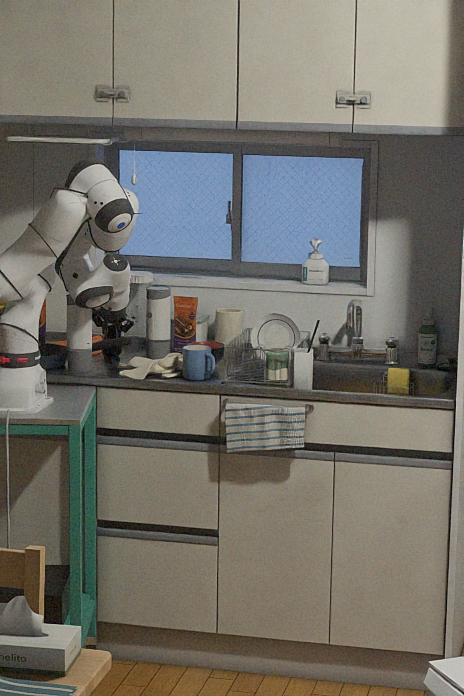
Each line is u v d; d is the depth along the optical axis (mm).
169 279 4966
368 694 4494
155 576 4616
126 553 4623
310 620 4536
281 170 4930
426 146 4719
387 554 4449
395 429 4377
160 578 4614
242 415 4419
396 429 4376
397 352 4789
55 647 2812
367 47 4360
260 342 4753
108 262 4456
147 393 4517
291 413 4385
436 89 4340
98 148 4966
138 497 4582
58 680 2800
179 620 4625
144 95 4523
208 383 4479
